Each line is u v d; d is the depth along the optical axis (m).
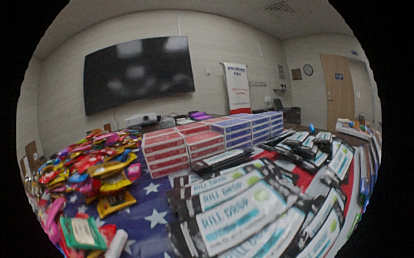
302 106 2.397
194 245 0.074
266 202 0.096
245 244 0.067
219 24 1.532
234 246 0.067
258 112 1.942
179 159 0.259
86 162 0.168
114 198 0.159
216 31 1.543
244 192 0.121
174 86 1.416
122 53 1.071
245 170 0.179
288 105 2.584
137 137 0.591
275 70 2.208
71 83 0.871
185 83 1.460
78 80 0.924
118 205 0.146
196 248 0.071
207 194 0.142
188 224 0.098
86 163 0.165
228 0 1.017
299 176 0.154
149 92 1.315
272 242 0.057
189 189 0.173
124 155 0.322
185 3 1.086
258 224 0.078
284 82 2.404
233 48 1.713
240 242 0.069
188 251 0.069
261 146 0.319
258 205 0.097
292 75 2.380
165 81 1.362
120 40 1.058
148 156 0.234
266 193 0.106
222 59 1.674
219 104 1.779
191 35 1.420
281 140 0.303
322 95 1.722
